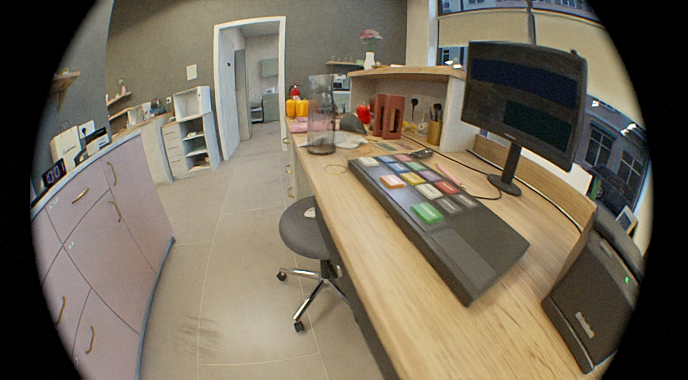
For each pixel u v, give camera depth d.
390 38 2.479
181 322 0.659
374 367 0.630
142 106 1.450
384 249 0.228
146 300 0.602
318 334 0.768
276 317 0.823
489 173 0.476
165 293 0.769
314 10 1.938
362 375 0.599
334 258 0.349
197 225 1.353
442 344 0.124
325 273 0.871
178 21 1.235
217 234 1.292
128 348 0.298
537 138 0.248
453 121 0.553
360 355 0.683
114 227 0.476
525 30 0.819
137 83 1.385
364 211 0.295
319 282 0.883
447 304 0.158
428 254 0.205
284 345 0.702
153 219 0.874
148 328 0.534
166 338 0.544
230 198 1.734
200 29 1.494
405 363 0.114
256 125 5.117
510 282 0.166
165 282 0.834
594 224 0.078
